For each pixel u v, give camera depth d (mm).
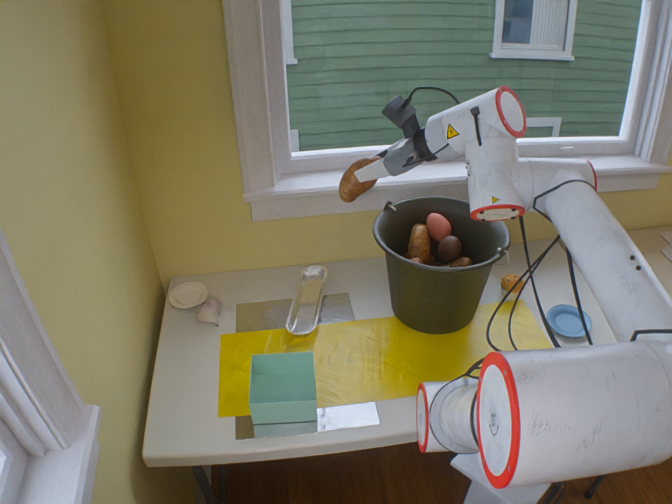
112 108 1089
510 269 1415
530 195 676
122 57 1076
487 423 413
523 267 1421
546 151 1433
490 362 412
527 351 394
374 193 1358
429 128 773
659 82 1285
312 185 1312
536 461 339
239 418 1028
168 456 948
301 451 979
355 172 914
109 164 1055
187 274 1448
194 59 1108
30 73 665
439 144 764
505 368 370
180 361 1164
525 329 1212
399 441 1002
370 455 1743
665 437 334
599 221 564
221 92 1163
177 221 1345
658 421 333
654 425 333
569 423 337
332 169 1385
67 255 792
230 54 1093
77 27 857
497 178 673
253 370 1088
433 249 1344
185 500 1339
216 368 1146
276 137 1279
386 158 828
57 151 774
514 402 346
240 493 1621
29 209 662
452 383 734
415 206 1287
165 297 1480
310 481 1661
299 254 1458
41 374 619
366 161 918
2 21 564
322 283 1390
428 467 1687
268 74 1183
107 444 848
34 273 663
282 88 1238
